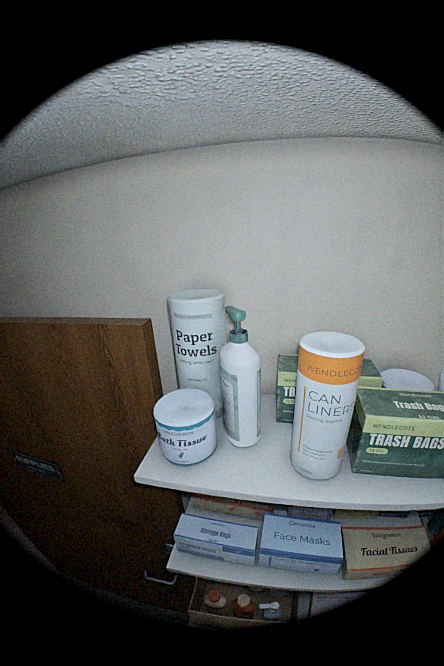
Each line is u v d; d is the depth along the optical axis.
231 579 0.542
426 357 0.559
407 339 0.553
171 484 0.427
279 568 0.557
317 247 0.521
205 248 0.564
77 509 0.867
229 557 0.572
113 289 0.644
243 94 0.290
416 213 0.459
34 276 0.676
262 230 0.529
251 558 0.555
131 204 0.557
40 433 0.727
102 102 0.275
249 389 0.445
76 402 0.638
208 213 0.536
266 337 0.615
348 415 0.371
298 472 0.434
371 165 0.445
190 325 0.487
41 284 0.681
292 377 0.511
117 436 0.655
